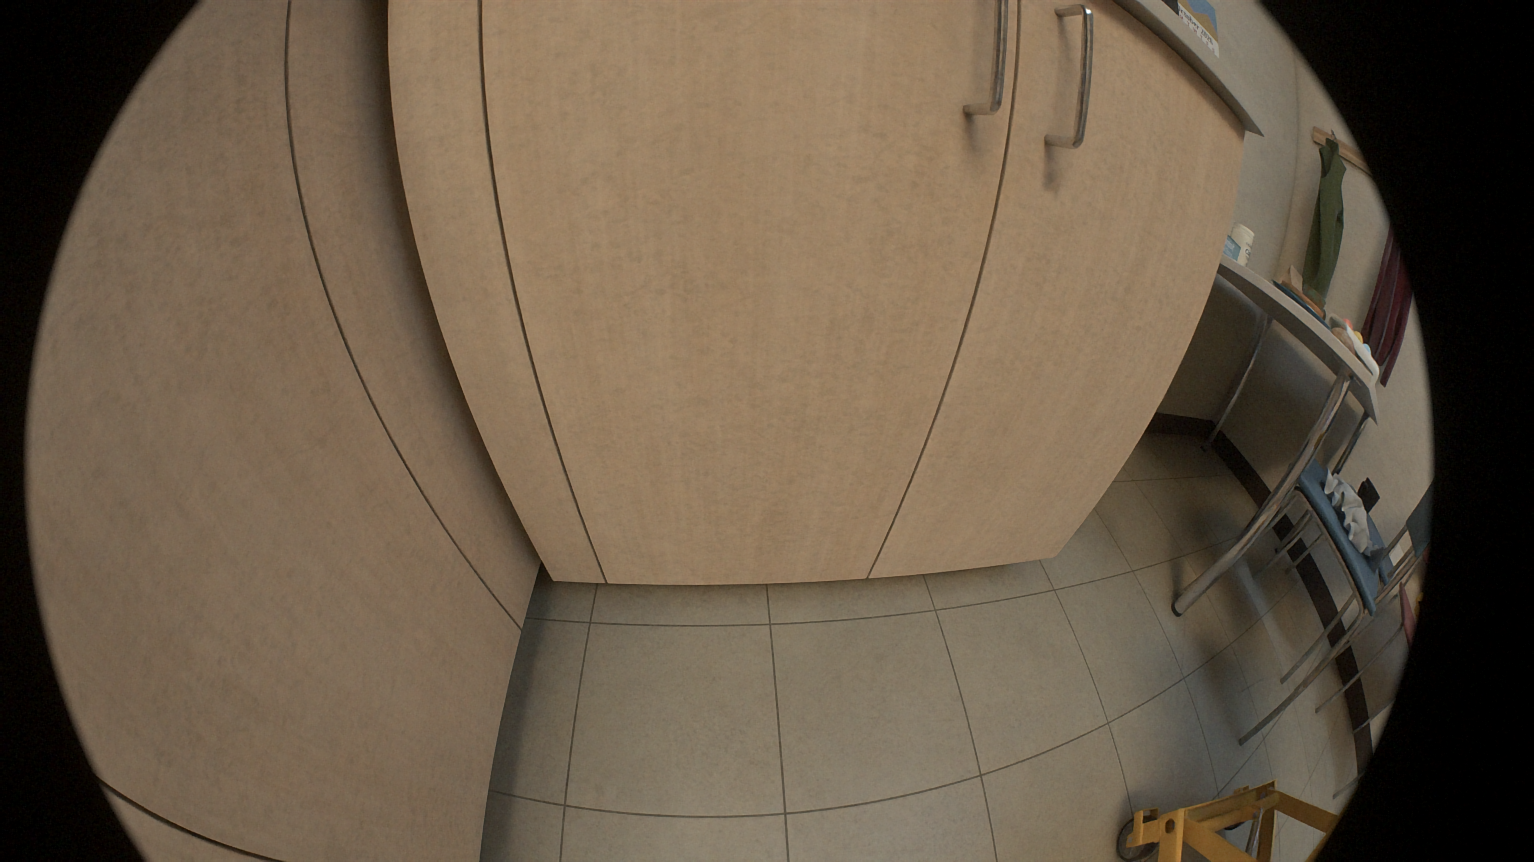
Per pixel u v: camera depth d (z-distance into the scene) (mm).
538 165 236
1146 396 376
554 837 392
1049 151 214
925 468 454
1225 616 527
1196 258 238
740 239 287
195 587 90
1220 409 1013
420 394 331
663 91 209
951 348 349
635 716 541
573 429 404
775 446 426
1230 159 136
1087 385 370
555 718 527
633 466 440
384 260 253
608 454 428
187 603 82
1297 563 482
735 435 415
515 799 424
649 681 584
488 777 367
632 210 268
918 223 273
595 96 206
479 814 323
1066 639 594
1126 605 623
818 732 525
